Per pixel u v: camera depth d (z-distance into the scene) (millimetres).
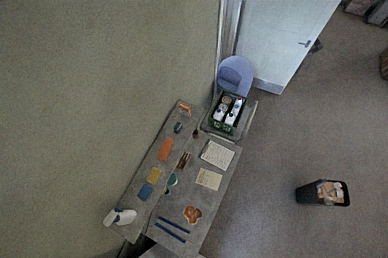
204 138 1562
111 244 1021
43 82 333
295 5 1496
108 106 555
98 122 541
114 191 815
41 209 448
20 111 313
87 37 380
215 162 1460
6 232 369
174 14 662
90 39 390
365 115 2359
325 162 2171
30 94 318
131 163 871
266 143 2380
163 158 928
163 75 805
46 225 484
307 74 2777
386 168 2026
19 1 240
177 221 1316
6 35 245
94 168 611
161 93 864
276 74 2345
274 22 1734
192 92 1314
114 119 612
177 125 969
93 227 751
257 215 2036
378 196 1911
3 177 325
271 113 2555
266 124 2493
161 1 557
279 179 2169
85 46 386
